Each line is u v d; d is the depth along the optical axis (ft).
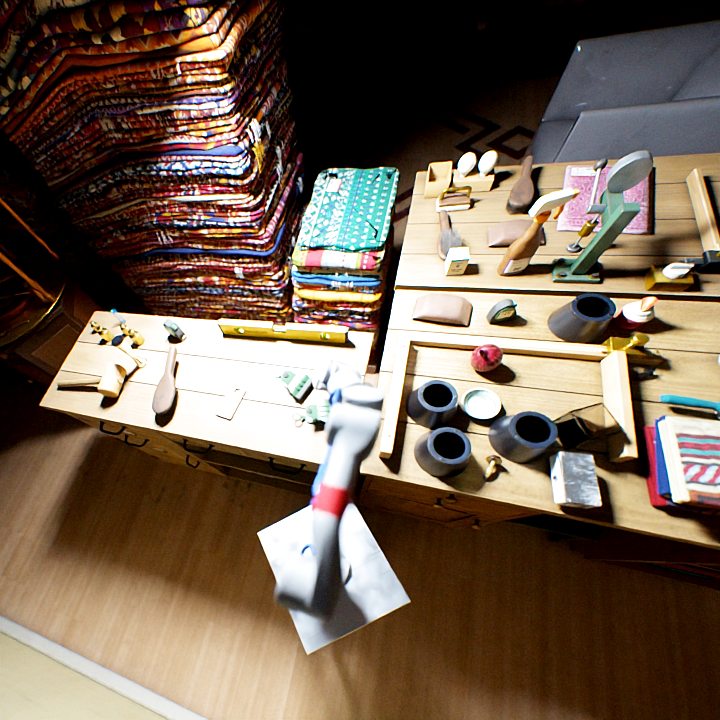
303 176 4.993
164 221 4.359
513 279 3.119
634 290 2.816
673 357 2.467
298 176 4.913
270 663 4.495
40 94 3.343
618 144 4.330
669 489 2.007
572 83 5.110
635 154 2.409
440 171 3.826
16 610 5.593
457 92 8.939
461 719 3.859
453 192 3.753
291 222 5.024
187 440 3.366
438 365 2.852
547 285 3.015
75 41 2.839
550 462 2.311
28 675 4.316
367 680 4.194
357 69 10.618
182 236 4.583
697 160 3.222
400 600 2.381
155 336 3.566
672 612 3.845
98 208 4.548
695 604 3.831
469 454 2.292
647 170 2.434
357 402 1.431
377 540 4.834
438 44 10.173
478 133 8.059
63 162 4.047
